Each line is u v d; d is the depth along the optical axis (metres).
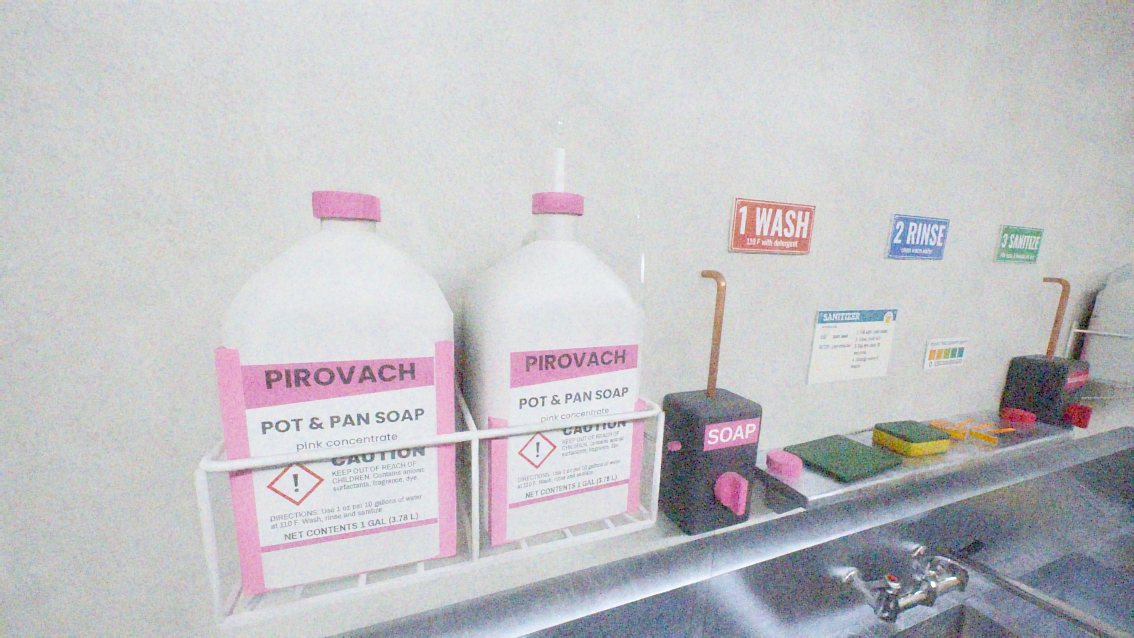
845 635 0.756
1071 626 1.016
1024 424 0.815
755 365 0.636
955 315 0.801
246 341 0.255
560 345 0.328
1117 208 0.953
